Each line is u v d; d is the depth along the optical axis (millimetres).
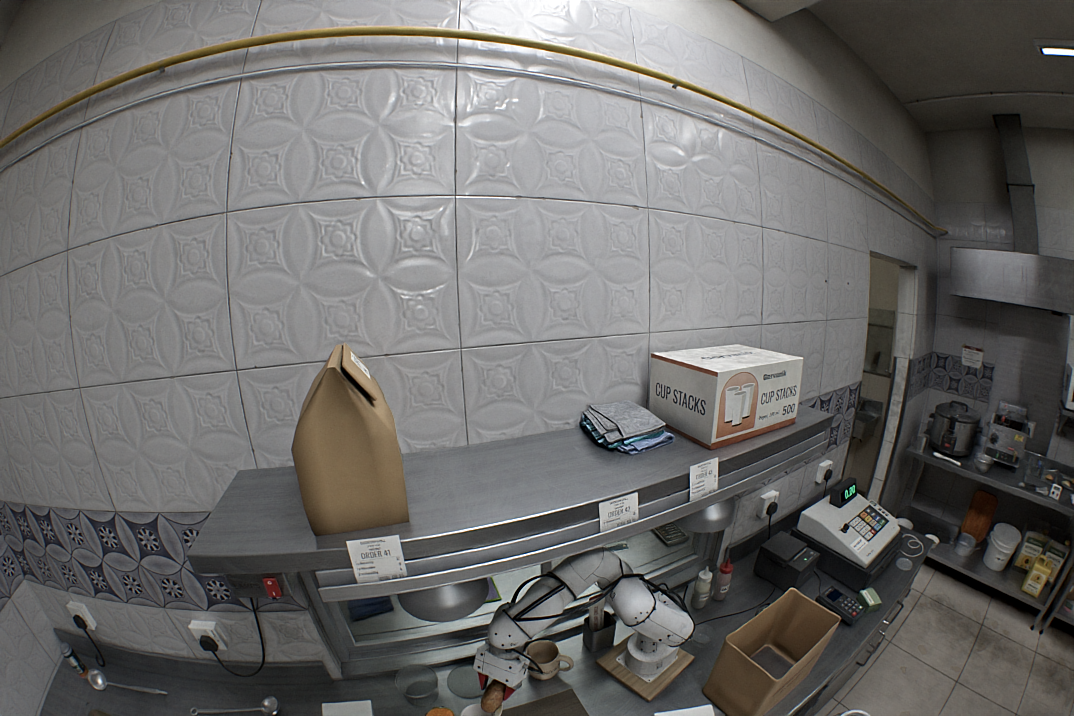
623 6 754
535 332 823
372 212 663
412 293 718
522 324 810
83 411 461
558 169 779
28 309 352
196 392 583
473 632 997
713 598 1090
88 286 439
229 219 560
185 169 499
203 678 596
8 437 326
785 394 780
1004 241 1326
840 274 1256
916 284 1740
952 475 1864
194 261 545
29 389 371
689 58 850
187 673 574
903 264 1752
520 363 822
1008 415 1334
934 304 1979
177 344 554
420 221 700
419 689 790
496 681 693
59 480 425
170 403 560
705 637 932
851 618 787
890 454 1985
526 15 681
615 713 715
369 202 658
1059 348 944
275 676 686
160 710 412
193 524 600
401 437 755
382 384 725
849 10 917
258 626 642
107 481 498
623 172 835
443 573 483
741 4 893
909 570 910
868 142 1292
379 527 500
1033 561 811
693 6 827
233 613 650
